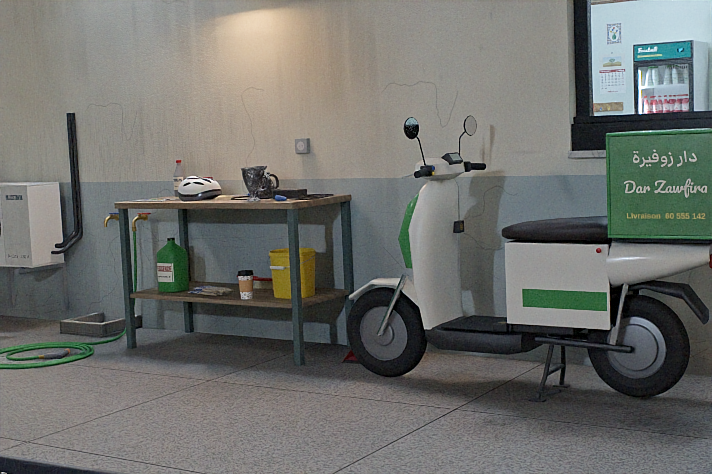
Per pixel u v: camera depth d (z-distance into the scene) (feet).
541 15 17.330
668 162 13.799
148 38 21.925
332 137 19.751
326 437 14.062
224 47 20.890
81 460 13.517
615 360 15.155
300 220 20.336
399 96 18.900
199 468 12.984
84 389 17.377
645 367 14.854
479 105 18.086
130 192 22.643
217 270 21.572
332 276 20.072
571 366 17.504
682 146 13.682
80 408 16.152
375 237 19.472
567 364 17.660
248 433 14.409
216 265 21.573
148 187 22.351
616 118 17.007
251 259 21.073
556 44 17.244
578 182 17.285
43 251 22.973
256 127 20.671
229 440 14.118
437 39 18.383
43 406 16.373
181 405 16.069
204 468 12.975
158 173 22.160
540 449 13.148
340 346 19.937
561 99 17.295
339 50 19.473
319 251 20.173
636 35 38.918
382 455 13.184
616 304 14.995
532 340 15.802
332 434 14.189
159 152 22.085
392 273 19.356
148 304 22.698
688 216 13.733
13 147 24.471
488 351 15.651
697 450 12.840
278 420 14.995
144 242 22.575
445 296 16.509
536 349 17.985
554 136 17.424
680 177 13.736
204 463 13.173
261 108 20.559
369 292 17.222
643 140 13.945
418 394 16.110
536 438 13.611
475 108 18.132
